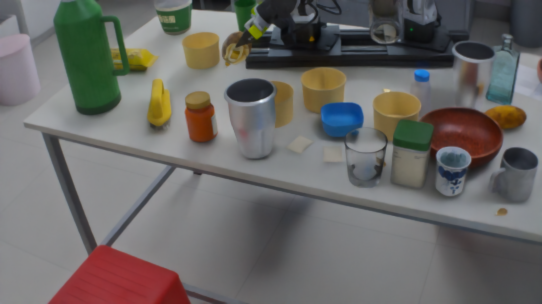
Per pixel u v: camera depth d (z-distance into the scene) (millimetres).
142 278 1373
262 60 1585
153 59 1638
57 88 3190
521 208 1063
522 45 3222
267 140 1229
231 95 1224
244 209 2236
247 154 1251
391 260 1959
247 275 1956
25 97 3082
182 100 1491
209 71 1610
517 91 1420
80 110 1469
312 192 1179
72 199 1657
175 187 2376
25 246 2125
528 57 1574
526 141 1240
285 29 1306
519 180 1043
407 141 1082
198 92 1309
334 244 2047
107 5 4246
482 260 1911
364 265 1952
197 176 2426
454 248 1974
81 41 1338
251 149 1234
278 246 2060
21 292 1923
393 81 1495
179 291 1397
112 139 1366
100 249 1462
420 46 1537
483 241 1985
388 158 1229
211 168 1261
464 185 1136
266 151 1251
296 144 1284
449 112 1279
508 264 1879
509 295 1765
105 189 2394
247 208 2240
